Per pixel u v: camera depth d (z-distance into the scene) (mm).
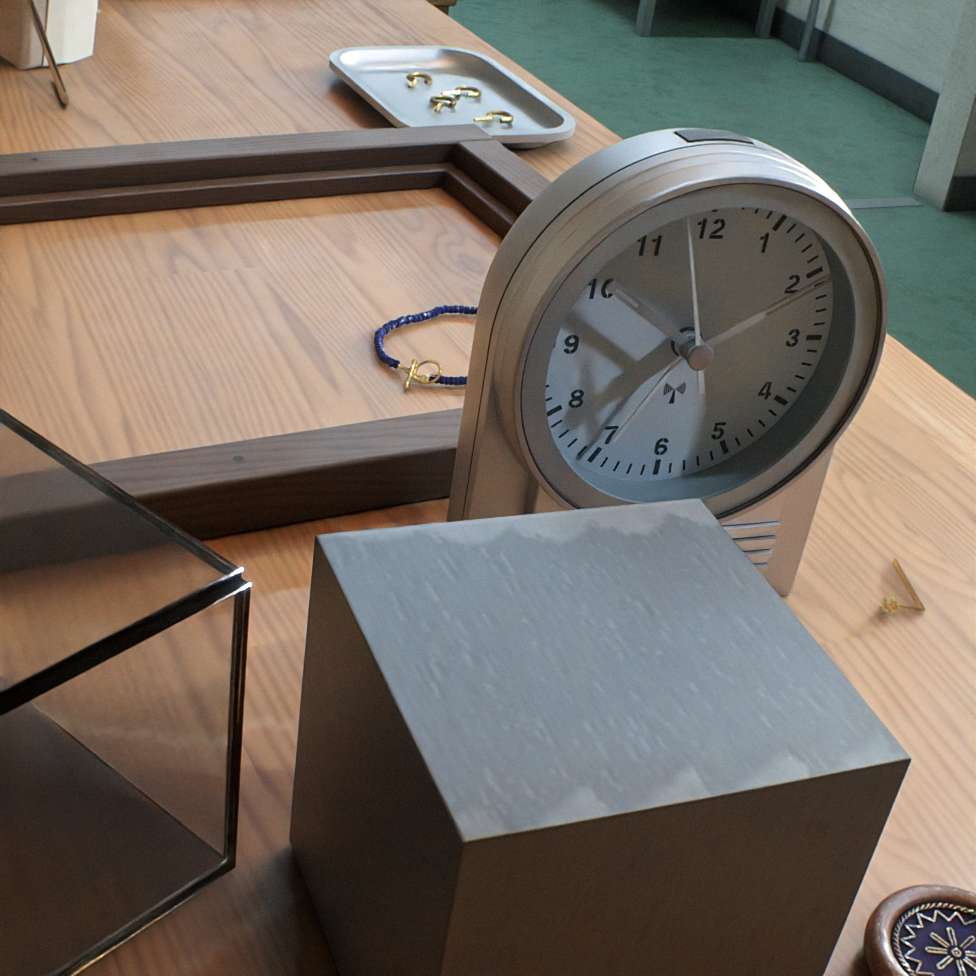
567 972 253
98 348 497
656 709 256
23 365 482
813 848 258
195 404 476
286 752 353
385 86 748
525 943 244
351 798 278
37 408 462
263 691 369
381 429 443
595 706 255
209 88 722
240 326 523
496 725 247
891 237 3081
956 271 2980
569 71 3711
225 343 512
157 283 542
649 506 309
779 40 4261
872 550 459
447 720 247
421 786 240
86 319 513
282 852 326
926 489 495
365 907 277
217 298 538
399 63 774
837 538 462
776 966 276
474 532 293
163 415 468
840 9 4031
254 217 601
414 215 623
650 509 308
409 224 615
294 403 485
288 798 340
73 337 501
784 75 3963
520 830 228
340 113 715
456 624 268
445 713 248
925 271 2954
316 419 478
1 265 538
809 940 275
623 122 3439
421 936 247
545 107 729
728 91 3763
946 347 2670
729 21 4357
